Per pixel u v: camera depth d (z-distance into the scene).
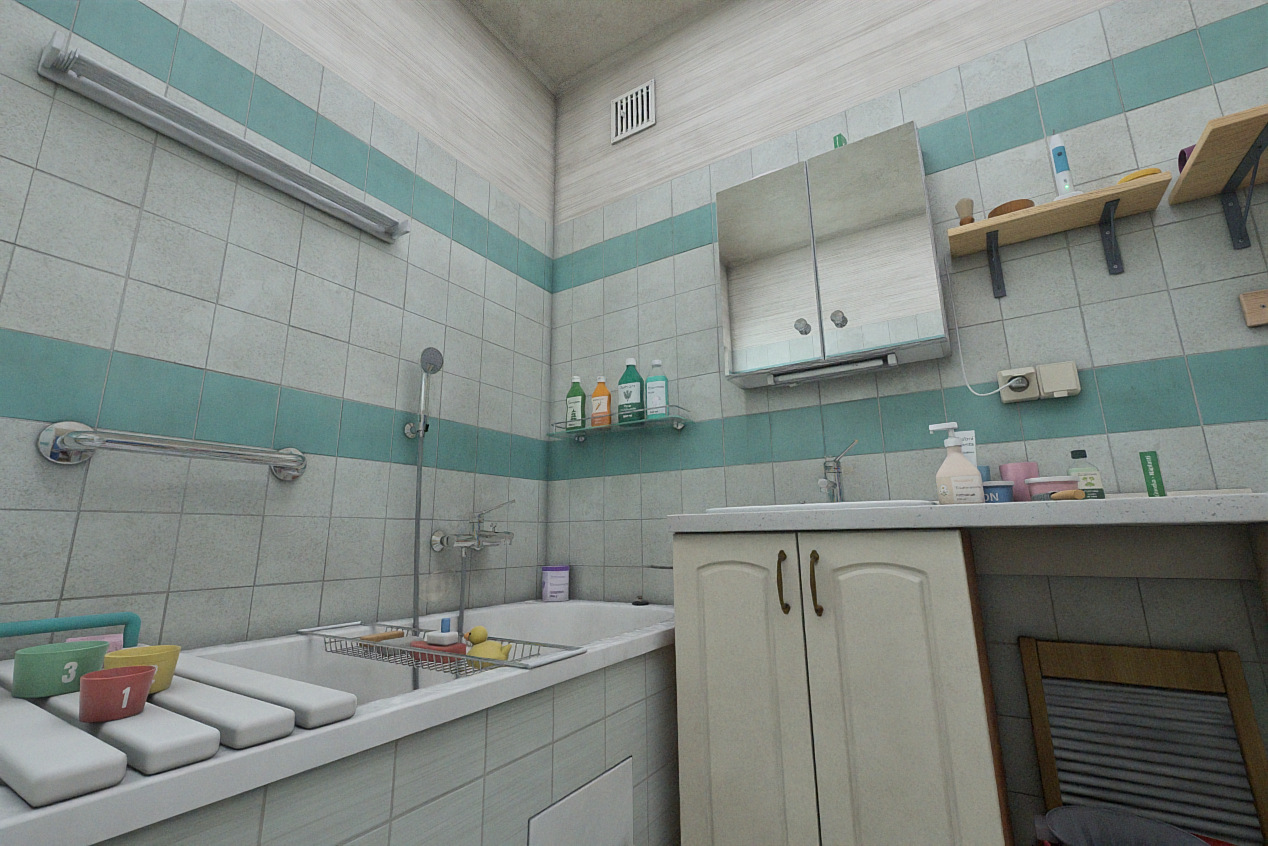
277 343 1.294
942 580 0.934
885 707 0.945
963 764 0.874
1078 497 0.850
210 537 1.134
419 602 1.522
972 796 0.861
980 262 1.395
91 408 1.006
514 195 2.089
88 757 0.465
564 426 2.042
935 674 0.919
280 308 1.311
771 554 1.097
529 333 2.056
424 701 0.713
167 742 0.501
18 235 0.956
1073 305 1.275
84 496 0.983
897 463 1.414
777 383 1.523
